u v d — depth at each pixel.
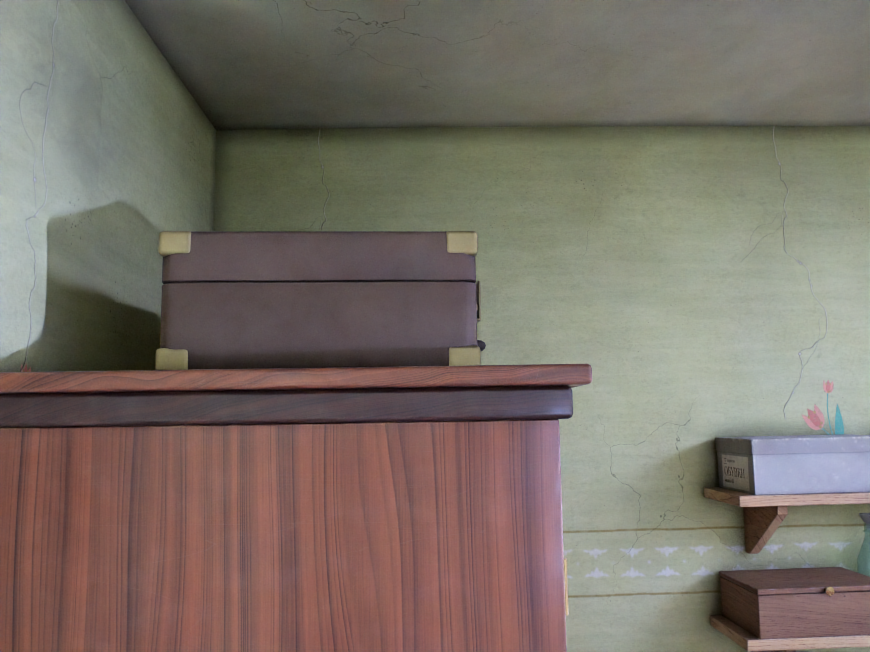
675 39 1.402
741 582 1.578
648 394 1.748
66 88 1.030
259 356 0.875
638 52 1.452
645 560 1.704
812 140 1.829
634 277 1.780
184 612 0.800
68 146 1.035
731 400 1.750
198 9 1.273
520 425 0.830
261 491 0.816
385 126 1.804
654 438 1.736
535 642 0.803
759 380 1.757
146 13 1.281
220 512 0.813
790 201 1.809
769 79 1.575
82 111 1.079
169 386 0.798
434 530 0.815
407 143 1.808
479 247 1.782
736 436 1.740
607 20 1.332
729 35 1.389
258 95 1.618
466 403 0.820
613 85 1.597
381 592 0.806
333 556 0.810
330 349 0.882
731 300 1.778
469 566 0.811
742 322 1.772
